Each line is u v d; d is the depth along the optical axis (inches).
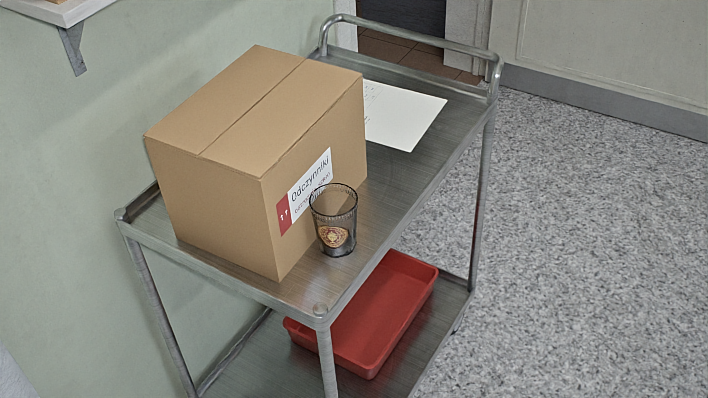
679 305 84.24
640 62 103.92
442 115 60.72
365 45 132.97
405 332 76.12
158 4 50.55
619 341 80.86
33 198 46.73
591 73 109.45
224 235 47.21
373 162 56.44
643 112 108.69
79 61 45.91
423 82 64.67
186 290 65.86
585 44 106.95
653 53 101.98
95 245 53.32
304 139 44.09
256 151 42.55
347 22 68.01
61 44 44.53
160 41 51.98
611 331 81.94
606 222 95.15
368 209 52.39
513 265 90.25
